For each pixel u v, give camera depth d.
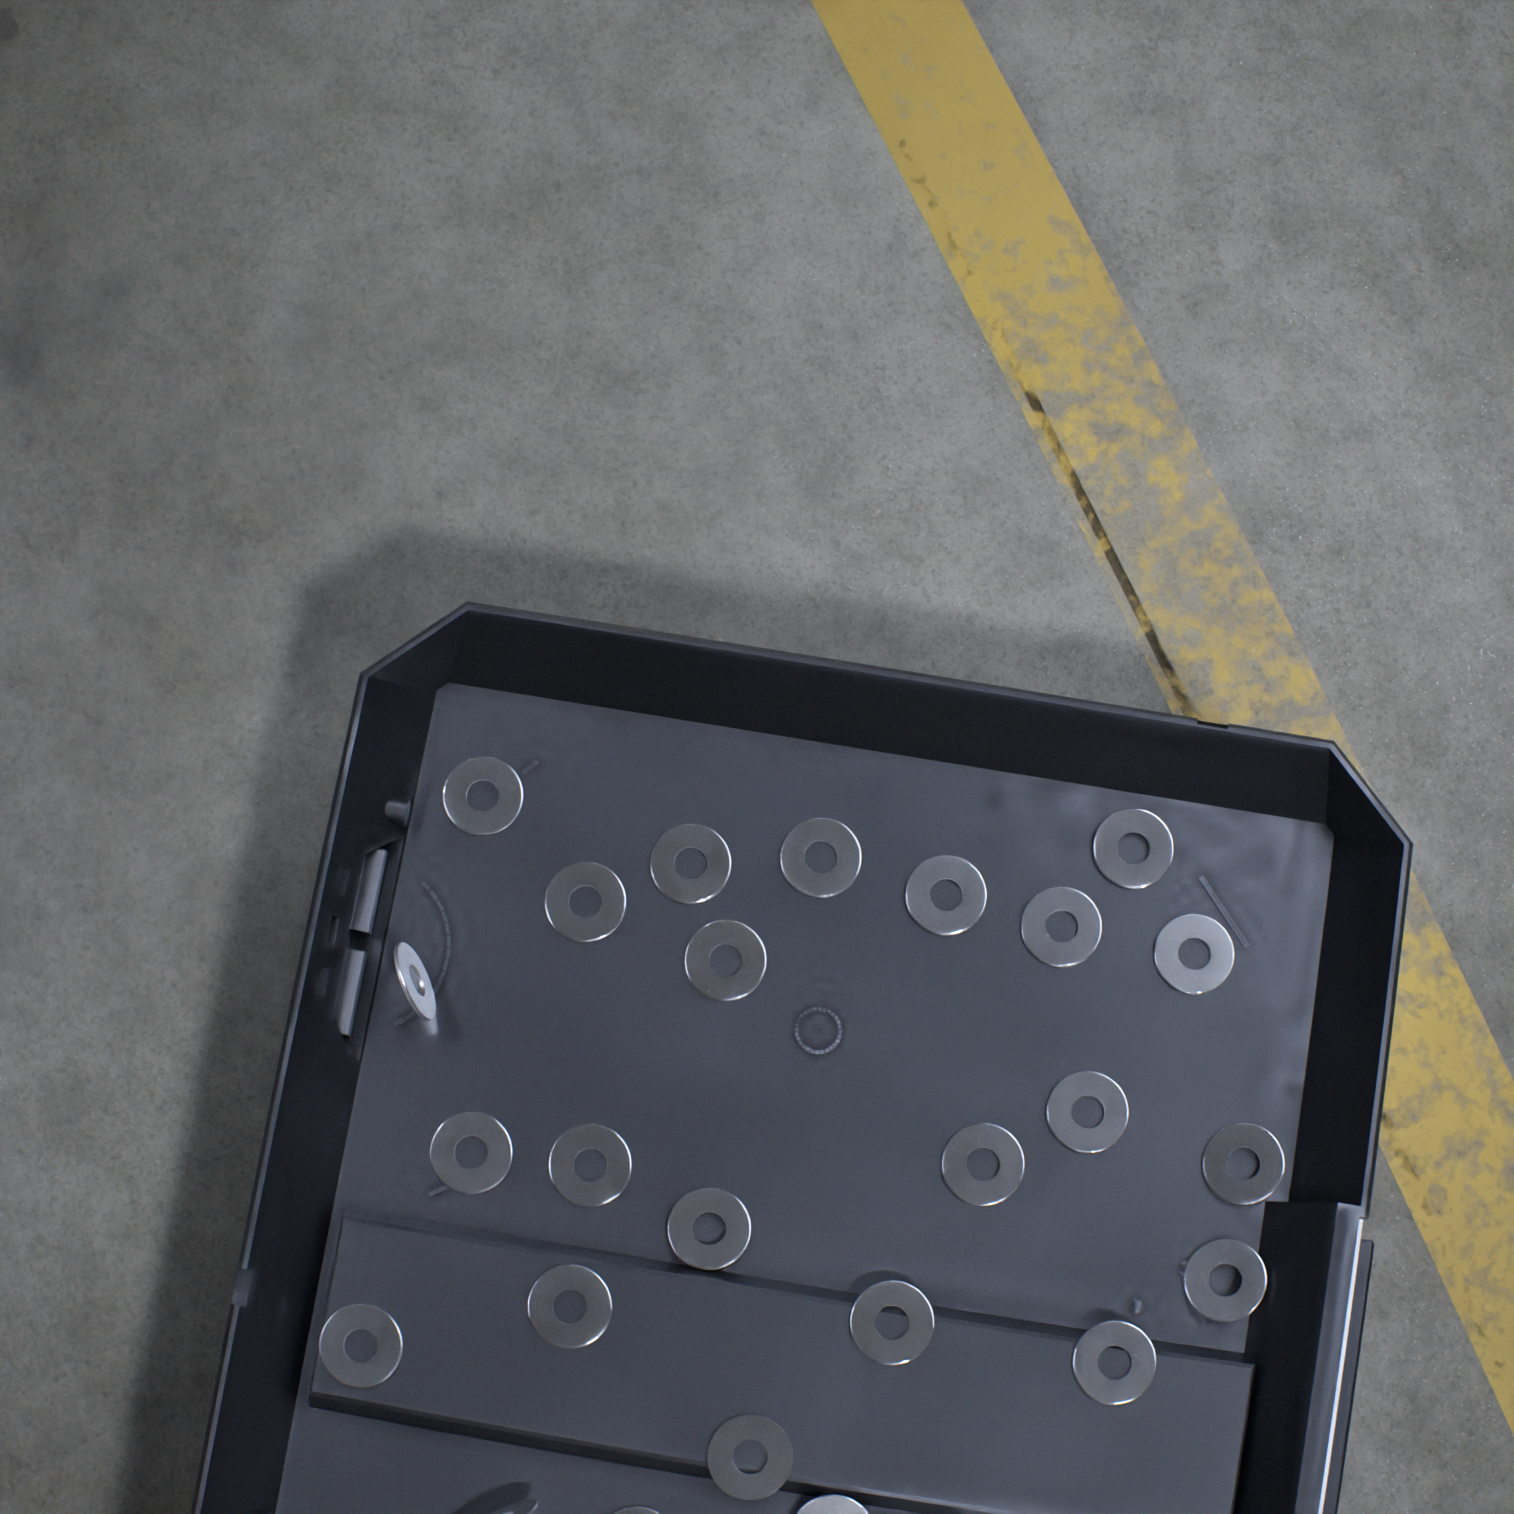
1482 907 1.222
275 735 1.245
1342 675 1.250
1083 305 1.297
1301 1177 1.031
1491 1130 1.194
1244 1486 0.997
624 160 1.319
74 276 1.305
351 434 1.283
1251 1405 1.007
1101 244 1.307
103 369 1.292
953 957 1.058
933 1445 1.001
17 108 1.330
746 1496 0.995
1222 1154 1.035
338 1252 1.020
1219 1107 1.042
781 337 1.294
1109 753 1.065
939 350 1.292
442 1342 1.011
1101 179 1.316
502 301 1.300
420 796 1.075
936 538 1.268
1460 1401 1.164
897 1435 1.002
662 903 1.064
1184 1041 1.049
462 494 1.275
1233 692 1.247
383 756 1.063
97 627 1.259
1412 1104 1.198
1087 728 1.060
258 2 1.344
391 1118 1.043
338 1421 1.013
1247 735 1.051
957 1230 1.031
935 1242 1.030
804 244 1.307
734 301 1.299
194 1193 1.191
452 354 1.293
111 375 1.292
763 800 1.074
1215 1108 1.042
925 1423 1.003
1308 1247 1.009
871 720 1.071
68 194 1.317
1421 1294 1.177
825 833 1.069
